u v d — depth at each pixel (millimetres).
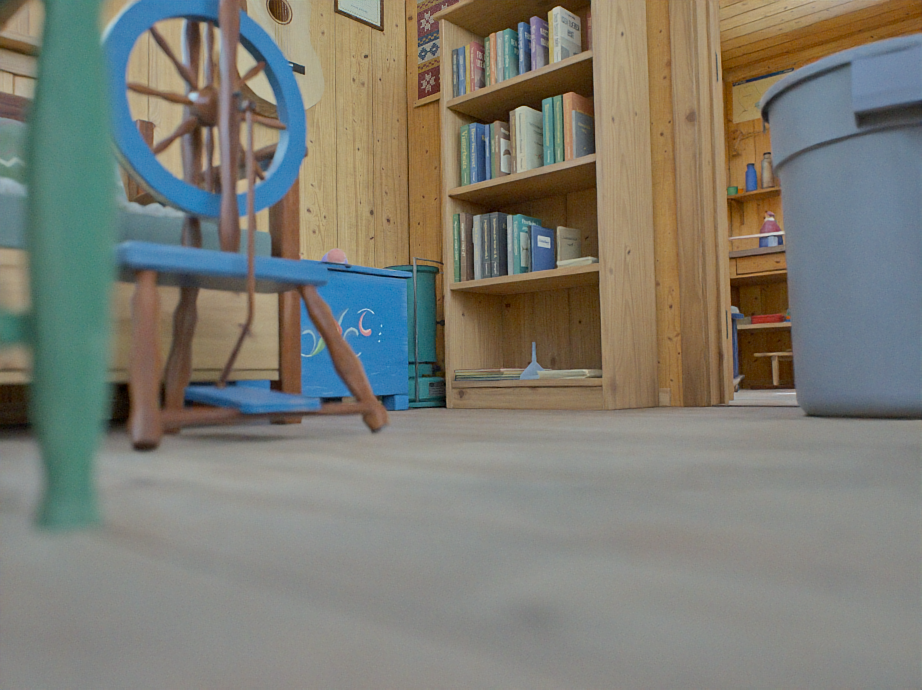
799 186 1596
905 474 673
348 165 2916
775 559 373
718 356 2304
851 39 4902
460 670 238
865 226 1464
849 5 4492
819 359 1556
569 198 2573
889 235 1438
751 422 1467
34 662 252
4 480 762
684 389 2294
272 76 1489
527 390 2346
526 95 2503
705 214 2286
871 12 4584
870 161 1457
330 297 2274
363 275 2371
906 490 581
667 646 256
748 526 457
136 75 2328
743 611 292
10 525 508
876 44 1422
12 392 2043
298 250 1761
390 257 3049
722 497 568
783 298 5178
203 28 2508
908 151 1421
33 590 342
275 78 1487
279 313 1733
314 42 2826
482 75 2582
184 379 1436
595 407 2182
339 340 1401
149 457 984
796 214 1612
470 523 485
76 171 490
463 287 2525
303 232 2752
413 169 3120
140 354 1115
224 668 244
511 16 2605
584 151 2304
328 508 555
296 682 231
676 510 517
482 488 643
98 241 500
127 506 581
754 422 1465
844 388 1502
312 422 1808
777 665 237
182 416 1110
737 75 5403
